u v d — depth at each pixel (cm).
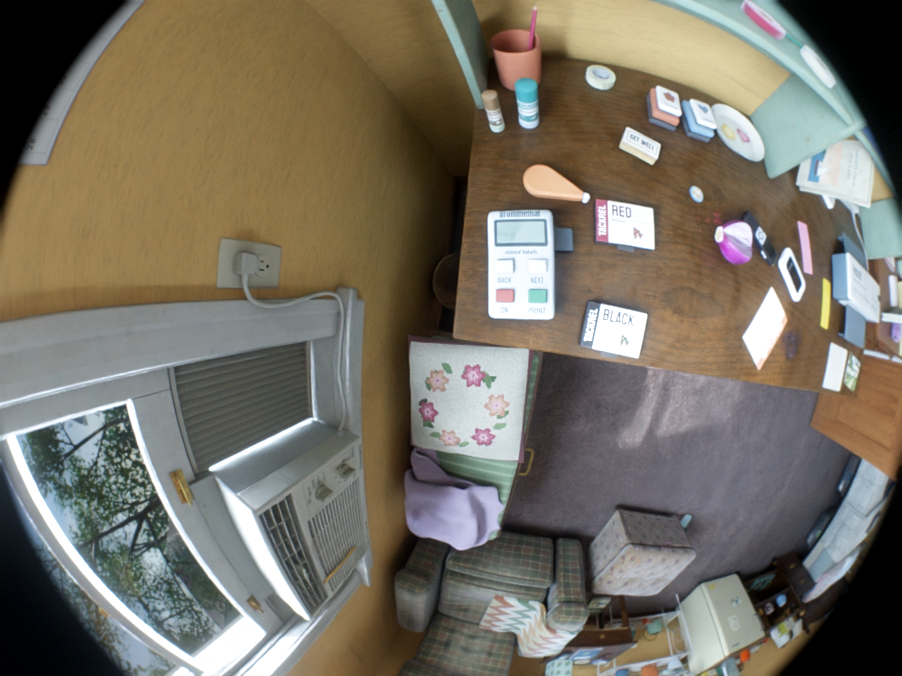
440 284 96.0
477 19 22.6
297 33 18.8
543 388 112.6
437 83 45.8
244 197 26.2
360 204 52.3
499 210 37.8
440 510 74.3
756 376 26.0
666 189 28.8
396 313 77.8
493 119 32.5
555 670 55.7
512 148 35.6
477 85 29.4
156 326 16.9
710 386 86.2
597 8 14.9
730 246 22.8
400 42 31.2
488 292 40.0
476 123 36.6
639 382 98.8
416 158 71.1
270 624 29.9
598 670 59.7
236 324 28.7
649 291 32.4
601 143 31.0
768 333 24.2
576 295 36.1
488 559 93.0
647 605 99.3
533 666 79.8
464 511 71.1
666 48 16.5
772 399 69.9
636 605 102.6
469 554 95.7
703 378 87.4
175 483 21.2
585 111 30.6
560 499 115.3
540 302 33.7
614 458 105.1
